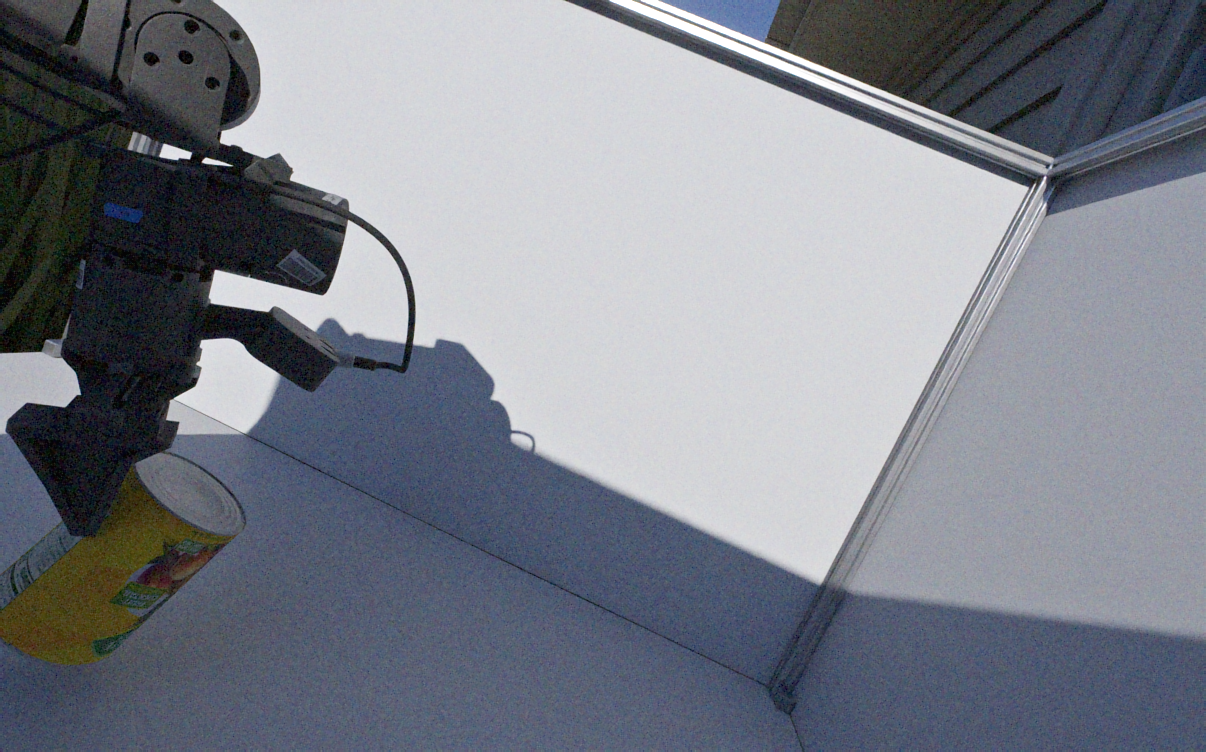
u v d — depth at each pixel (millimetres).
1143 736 307
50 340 717
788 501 670
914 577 546
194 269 310
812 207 647
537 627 604
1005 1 1429
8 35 293
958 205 631
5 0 246
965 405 591
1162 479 360
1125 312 446
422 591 579
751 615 683
